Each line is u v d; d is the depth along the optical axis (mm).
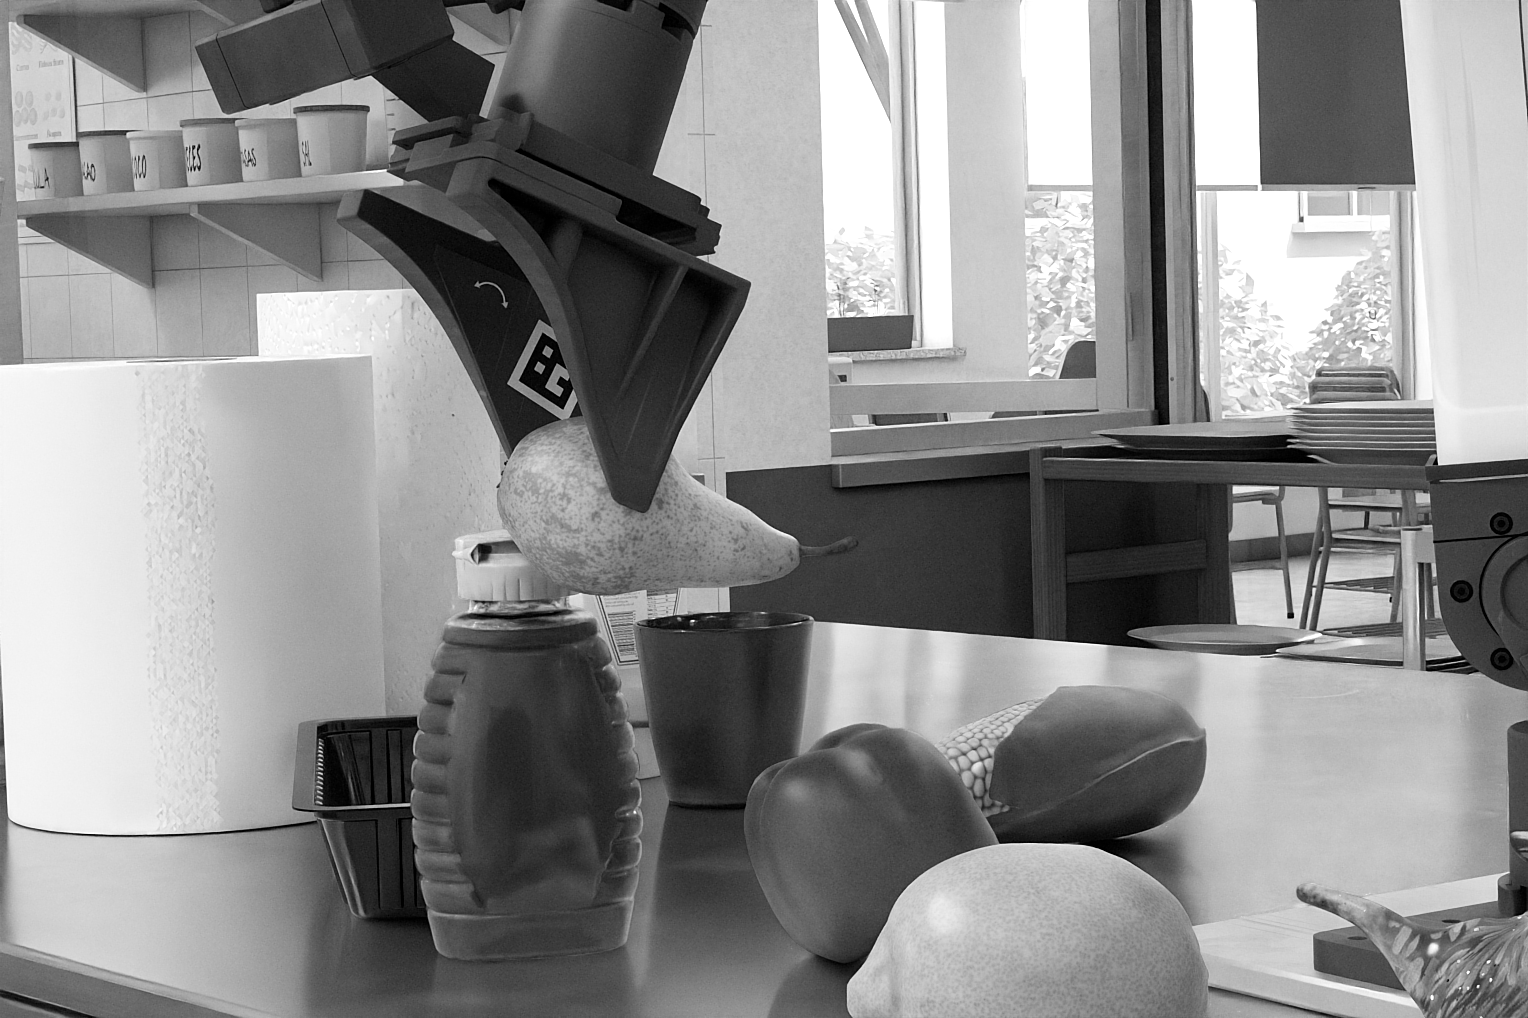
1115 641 5134
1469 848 1272
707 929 1154
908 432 5008
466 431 1600
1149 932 866
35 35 5965
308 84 1011
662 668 1420
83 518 1394
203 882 1280
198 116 5575
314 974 1096
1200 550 5117
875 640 2103
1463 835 1302
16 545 1420
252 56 1035
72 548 1397
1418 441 4450
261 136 5063
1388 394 8616
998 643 2064
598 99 1046
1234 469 4591
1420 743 1564
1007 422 5148
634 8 1052
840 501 4741
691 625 1480
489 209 1001
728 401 4595
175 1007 1078
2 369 1420
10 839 1400
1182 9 5313
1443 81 1005
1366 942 995
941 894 870
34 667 1416
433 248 1083
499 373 1092
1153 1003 862
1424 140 1011
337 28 977
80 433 1392
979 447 5056
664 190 1047
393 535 1582
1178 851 1285
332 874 1290
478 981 1077
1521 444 999
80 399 1390
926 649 2041
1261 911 1157
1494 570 995
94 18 5628
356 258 5247
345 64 983
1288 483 4519
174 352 5684
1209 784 1455
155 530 1389
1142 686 1819
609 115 1046
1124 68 5391
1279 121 13254
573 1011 1027
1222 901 1178
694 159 4541
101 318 5864
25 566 1415
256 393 1398
